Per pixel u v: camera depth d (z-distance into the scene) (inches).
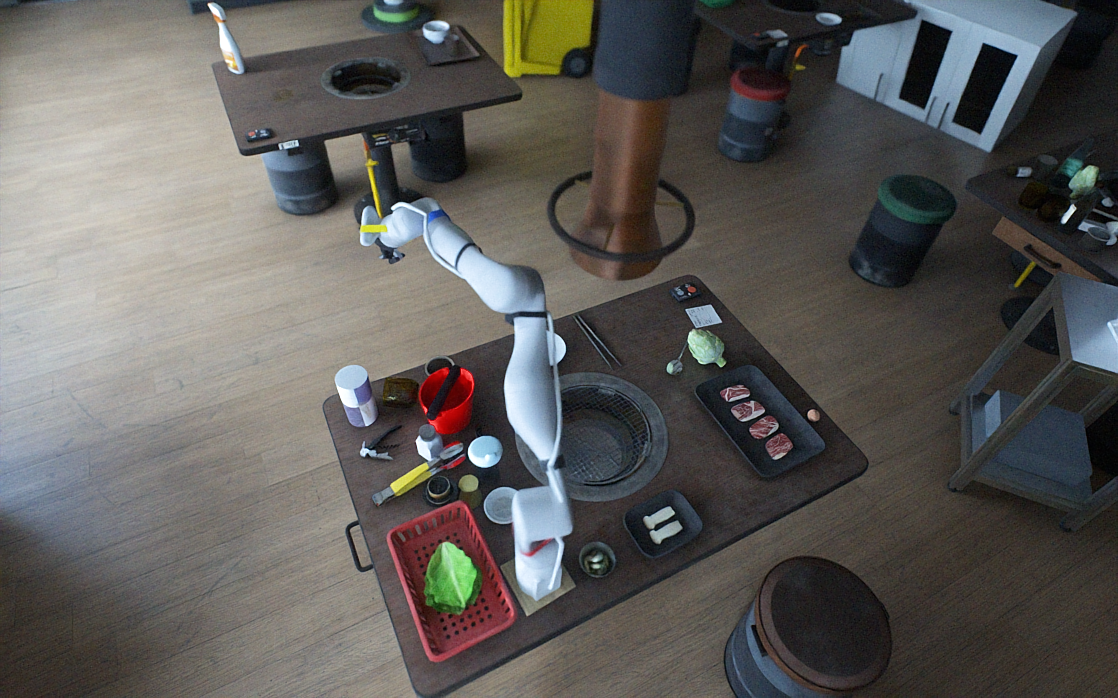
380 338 110.30
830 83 182.37
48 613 78.16
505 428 65.30
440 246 51.01
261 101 106.53
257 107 105.19
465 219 133.36
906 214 113.00
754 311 118.90
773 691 67.49
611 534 58.16
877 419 103.48
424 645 49.16
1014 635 81.62
